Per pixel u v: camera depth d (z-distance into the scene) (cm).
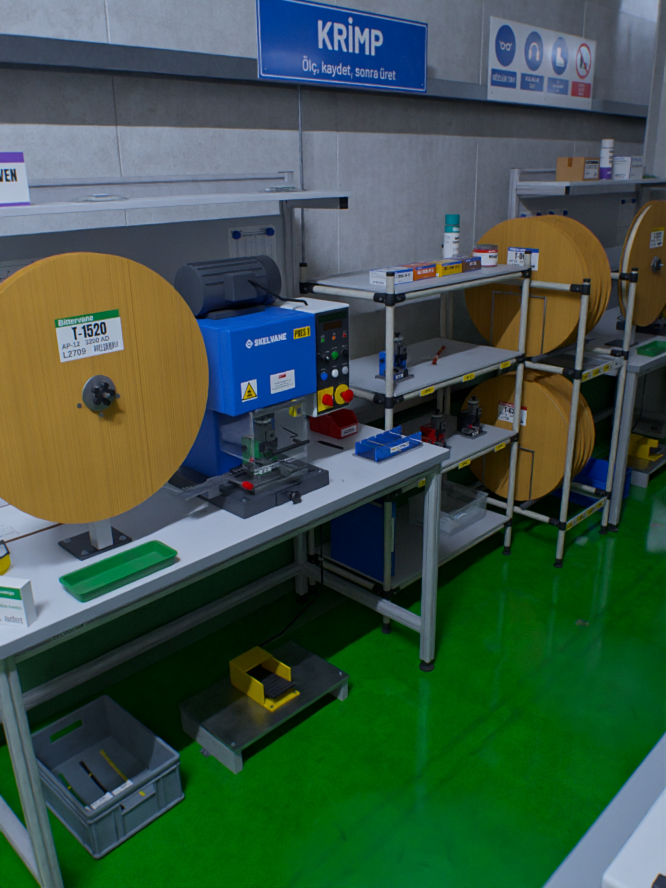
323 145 293.5
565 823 206.6
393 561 295.0
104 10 219.8
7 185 174.6
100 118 227.1
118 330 163.4
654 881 82.3
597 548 356.5
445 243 316.4
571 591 320.9
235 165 266.4
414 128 328.5
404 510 353.9
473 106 354.2
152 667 276.5
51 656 246.0
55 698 250.9
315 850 200.1
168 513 201.5
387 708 253.4
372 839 203.1
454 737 239.7
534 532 373.5
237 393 188.9
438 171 347.1
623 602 311.9
